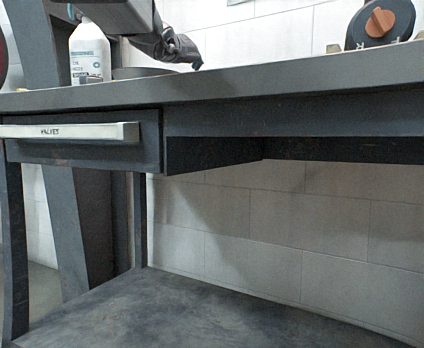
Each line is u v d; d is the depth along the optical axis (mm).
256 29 1048
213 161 704
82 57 733
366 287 962
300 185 1030
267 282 1132
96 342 841
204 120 494
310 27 961
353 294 984
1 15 1768
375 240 934
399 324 931
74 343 840
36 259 1910
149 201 1386
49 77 1103
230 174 1160
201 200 1241
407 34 381
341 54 352
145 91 504
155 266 1410
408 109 355
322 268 1024
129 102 525
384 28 366
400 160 802
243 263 1174
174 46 554
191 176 1253
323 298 1034
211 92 442
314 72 368
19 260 858
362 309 975
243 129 461
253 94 410
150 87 498
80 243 1226
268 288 1132
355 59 345
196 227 1269
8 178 817
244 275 1178
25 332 897
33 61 1127
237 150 817
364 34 391
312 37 961
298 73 378
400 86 333
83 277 1266
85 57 731
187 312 981
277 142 962
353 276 977
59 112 703
